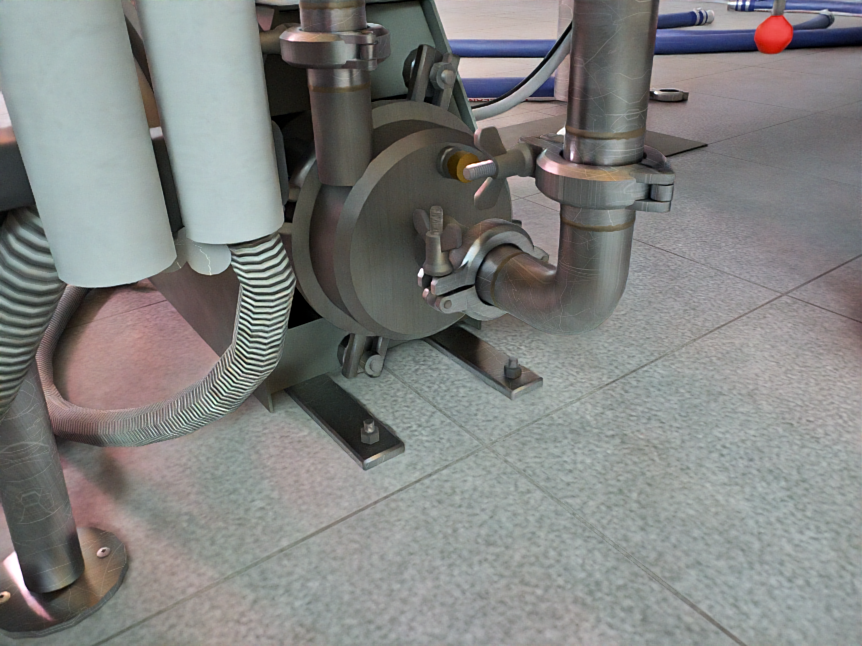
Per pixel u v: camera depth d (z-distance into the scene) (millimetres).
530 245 456
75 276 249
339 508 475
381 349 566
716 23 2768
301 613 402
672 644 379
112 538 449
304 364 589
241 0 251
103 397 599
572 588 413
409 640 385
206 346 670
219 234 281
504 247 440
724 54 2100
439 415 564
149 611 406
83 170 231
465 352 628
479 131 354
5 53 214
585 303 374
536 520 461
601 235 353
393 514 469
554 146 367
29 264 293
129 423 438
